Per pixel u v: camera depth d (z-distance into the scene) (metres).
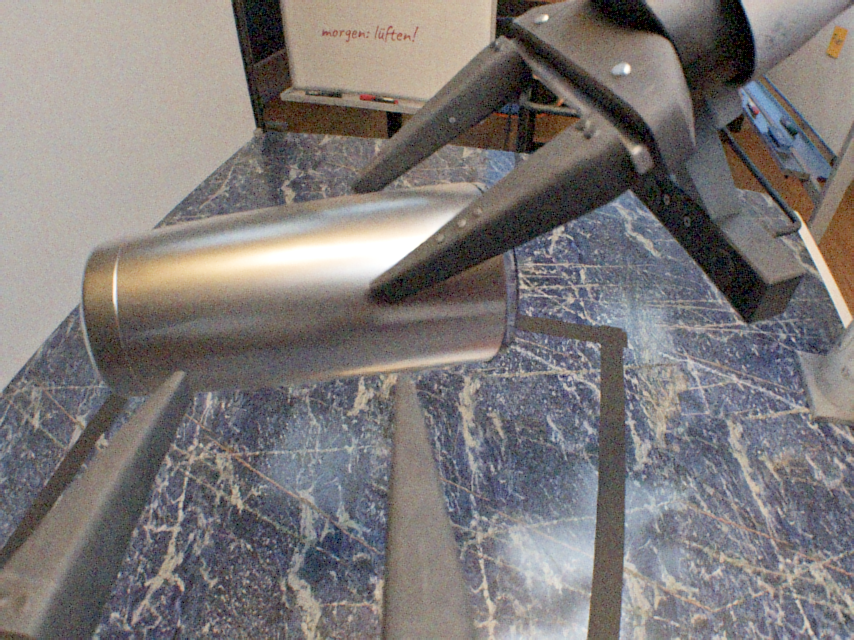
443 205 0.201
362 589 0.454
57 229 0.687
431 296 0.191
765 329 0.701
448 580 0.097
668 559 0.464
